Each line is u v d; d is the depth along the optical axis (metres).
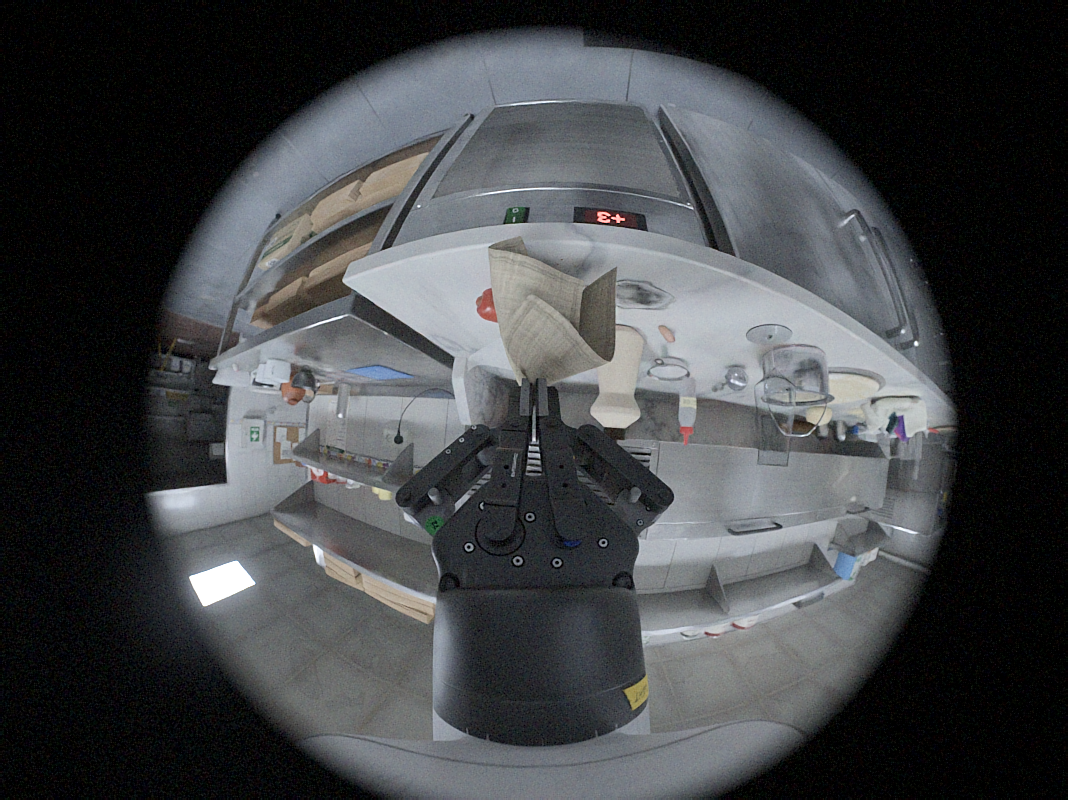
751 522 0.558
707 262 0.156
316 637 0.841
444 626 0.053
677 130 0.202
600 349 0.167
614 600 0.058
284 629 0.727
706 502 0.572
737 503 0.562
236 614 0.526
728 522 0.567
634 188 0.222
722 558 0.915
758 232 0.190
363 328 0.338
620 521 0.097
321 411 1.115
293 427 2.717
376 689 0.691
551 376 0.164
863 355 0.155
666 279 0.194
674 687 0.916
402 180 0.414
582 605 0.054
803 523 0.532
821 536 0.837
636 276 0.201
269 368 0.421
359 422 1.080
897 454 0.357
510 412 0.143
